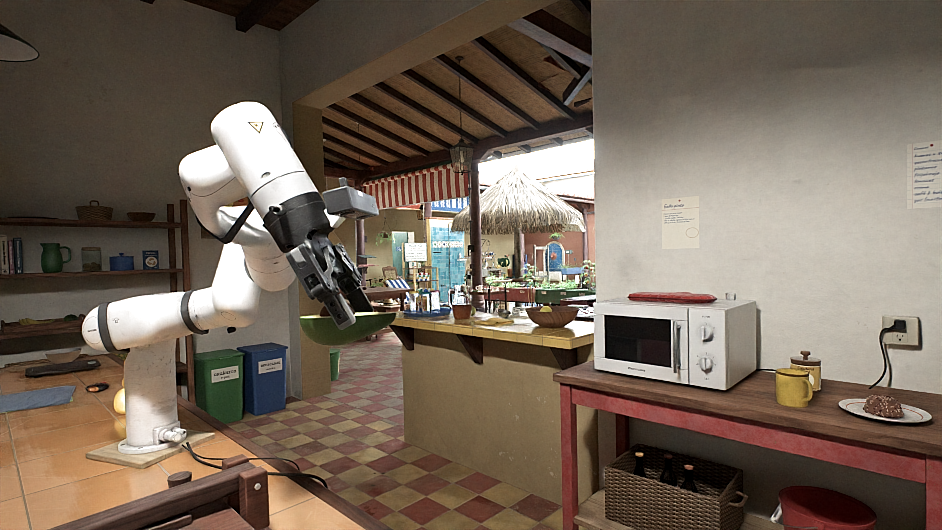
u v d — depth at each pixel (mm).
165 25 3796
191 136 3928
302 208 564
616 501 1786
